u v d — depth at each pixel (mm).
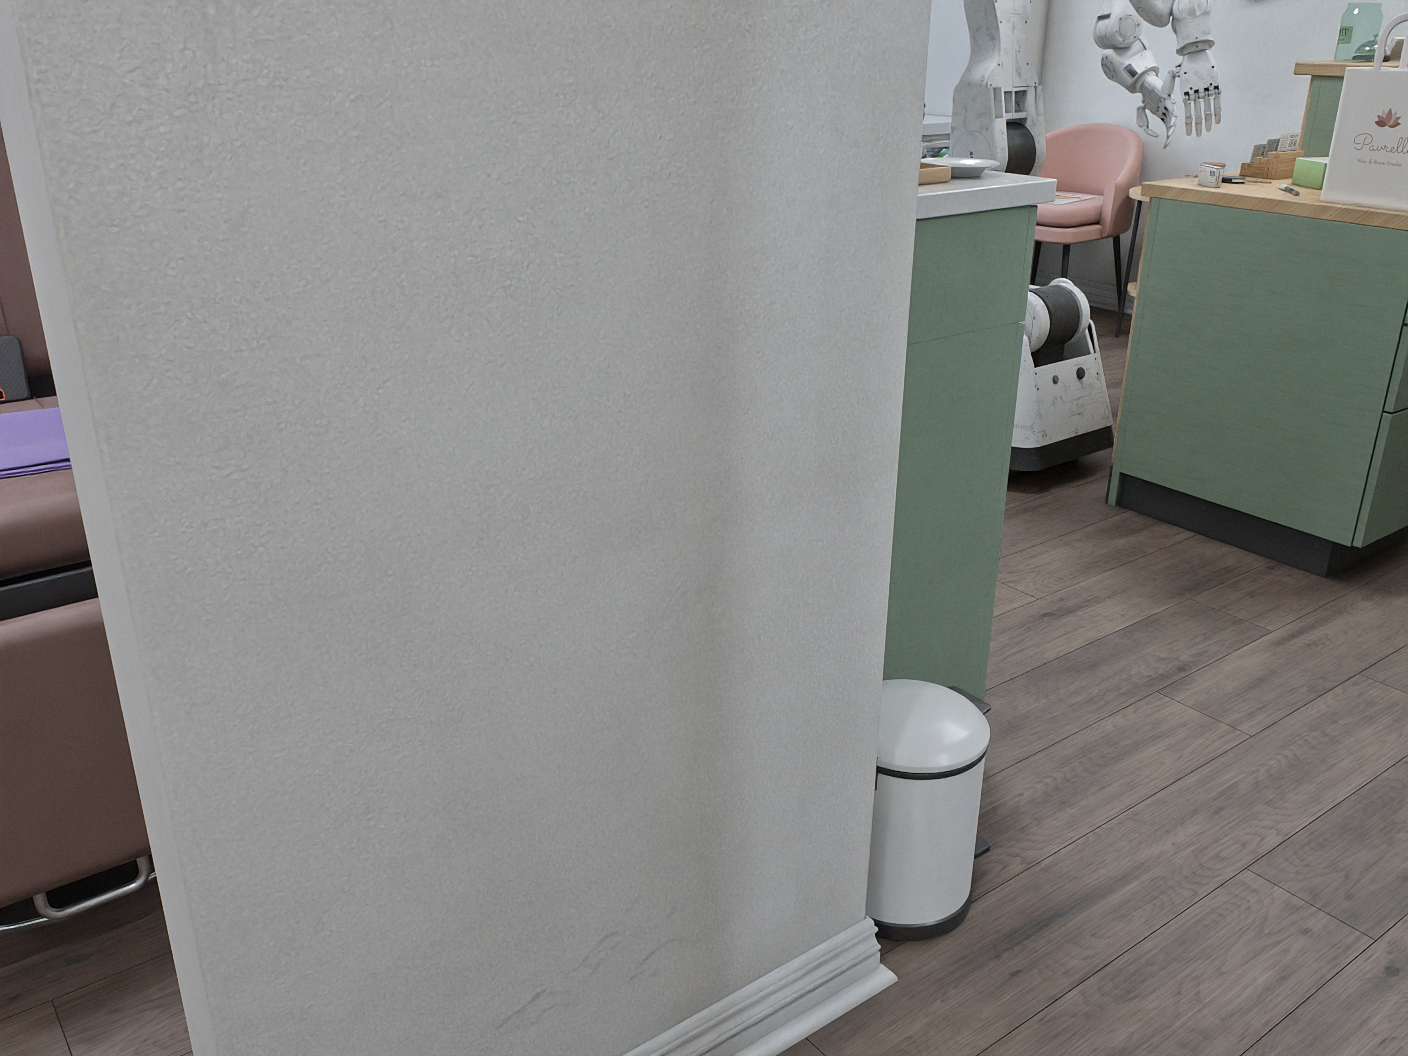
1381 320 2387
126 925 1604
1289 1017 1467
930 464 1682
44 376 1969
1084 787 1901
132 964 1538
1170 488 2862
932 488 1701
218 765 904
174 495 822
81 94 716
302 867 976
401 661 971
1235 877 1705
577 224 943
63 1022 1450
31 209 777
